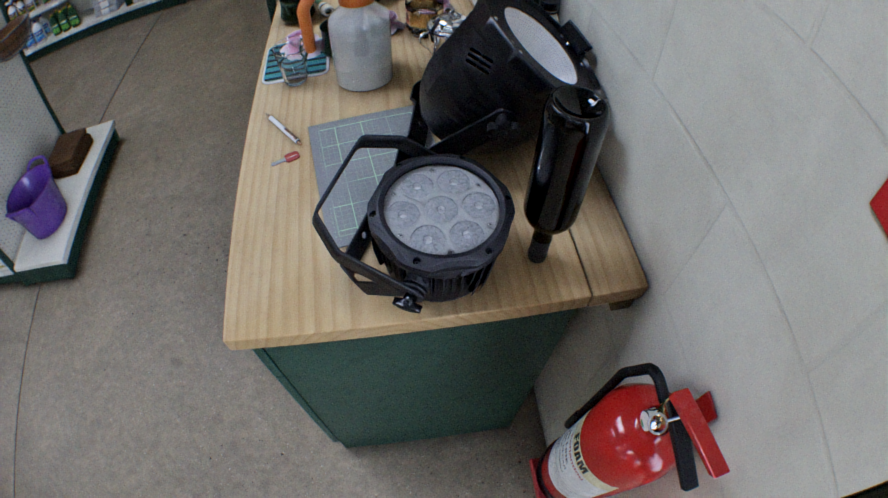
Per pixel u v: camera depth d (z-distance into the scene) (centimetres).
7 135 152.4
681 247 61.1
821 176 32.9
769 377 42.8
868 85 24.1
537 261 72.6
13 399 138.1
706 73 48.1
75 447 131.6
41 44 293.0
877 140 24.7
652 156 65.5
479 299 70.1
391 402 105.3
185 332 161.1
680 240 61.2
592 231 76.9
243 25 284.4
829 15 26.0
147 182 203.5
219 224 188.6
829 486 30.3
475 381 100.8
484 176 63.3
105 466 129.5
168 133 222.9
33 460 125.0
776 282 41.5
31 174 162.9
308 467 136.5
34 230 159.1
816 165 33.3
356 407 105.5
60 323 160.3
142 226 188.6
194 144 216.8
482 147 77.1
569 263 73.5
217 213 191.8
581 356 105.8
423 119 87.5
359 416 112.0
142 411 142.9
